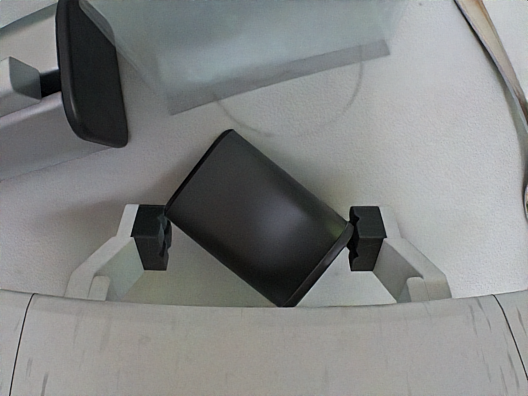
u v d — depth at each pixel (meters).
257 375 0.090
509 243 0.189
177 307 0.104
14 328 0.094
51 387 0.084
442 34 0.189
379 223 0.138
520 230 0.189
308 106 0.192
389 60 0.191
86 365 0.089
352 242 0.145
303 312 0.103
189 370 0.090
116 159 0.195
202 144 0.194
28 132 0.145
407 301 0.116
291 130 0.192
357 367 0.091
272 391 0.087
